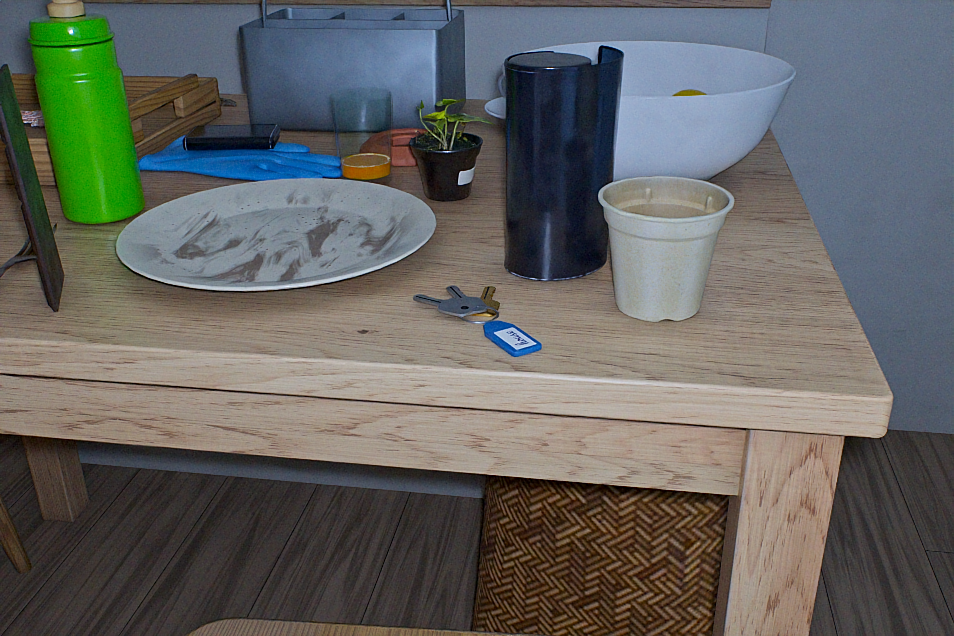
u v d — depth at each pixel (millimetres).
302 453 716
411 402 633
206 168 1007
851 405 581
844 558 1582
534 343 638
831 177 1738
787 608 680
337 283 746
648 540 1001
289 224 847
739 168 1009
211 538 1652
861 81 1658
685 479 671
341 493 1765
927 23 1601
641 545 1006
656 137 831
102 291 738
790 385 591
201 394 708
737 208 893
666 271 650
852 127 1694
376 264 725
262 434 715
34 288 745
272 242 807
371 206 874
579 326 671
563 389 610
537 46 1699
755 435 624
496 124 1194
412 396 631
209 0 1749
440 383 623
